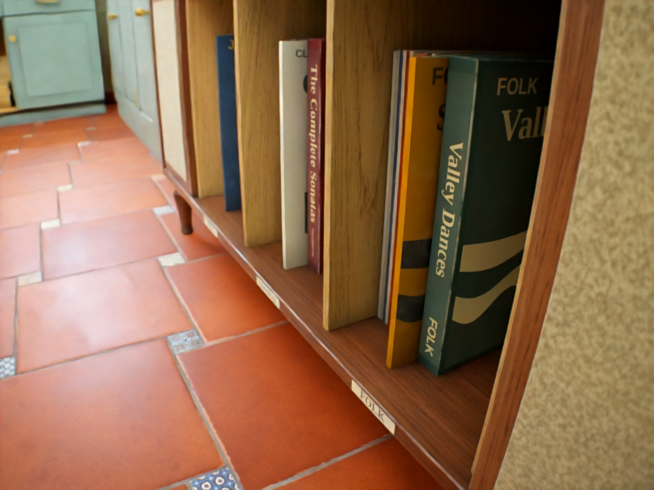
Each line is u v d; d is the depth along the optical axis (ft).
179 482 1.852
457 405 1.532
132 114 7.008
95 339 2.686
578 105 0.767
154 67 3.490
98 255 3.640
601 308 0.793
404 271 1.547
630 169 0.702
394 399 1.560
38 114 8.359
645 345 0.728
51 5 7.639
